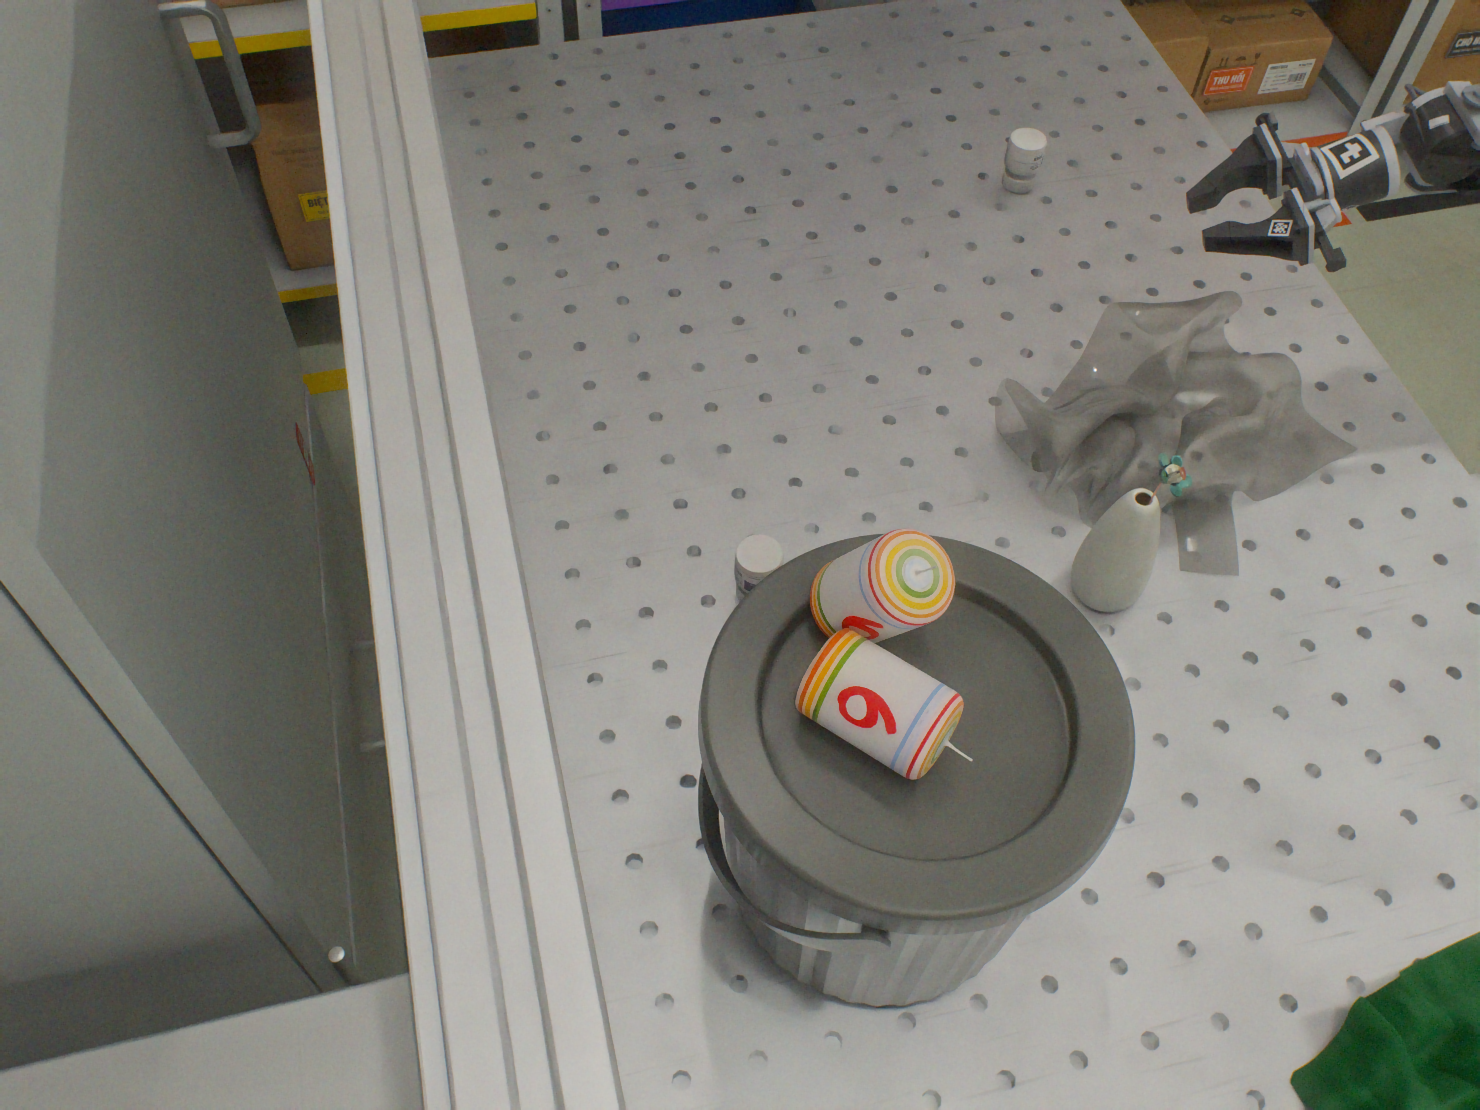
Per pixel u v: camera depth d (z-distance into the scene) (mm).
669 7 2281
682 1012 860
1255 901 916
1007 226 1327
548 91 1436
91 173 713
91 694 612
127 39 864
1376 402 1199
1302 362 1227
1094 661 750
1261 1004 874
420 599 388
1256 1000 875
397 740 361
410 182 500
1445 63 2473
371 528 403
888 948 681
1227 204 1358
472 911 333
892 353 1218
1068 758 728
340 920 1007
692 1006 862
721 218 1322
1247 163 1066
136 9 910
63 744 636
